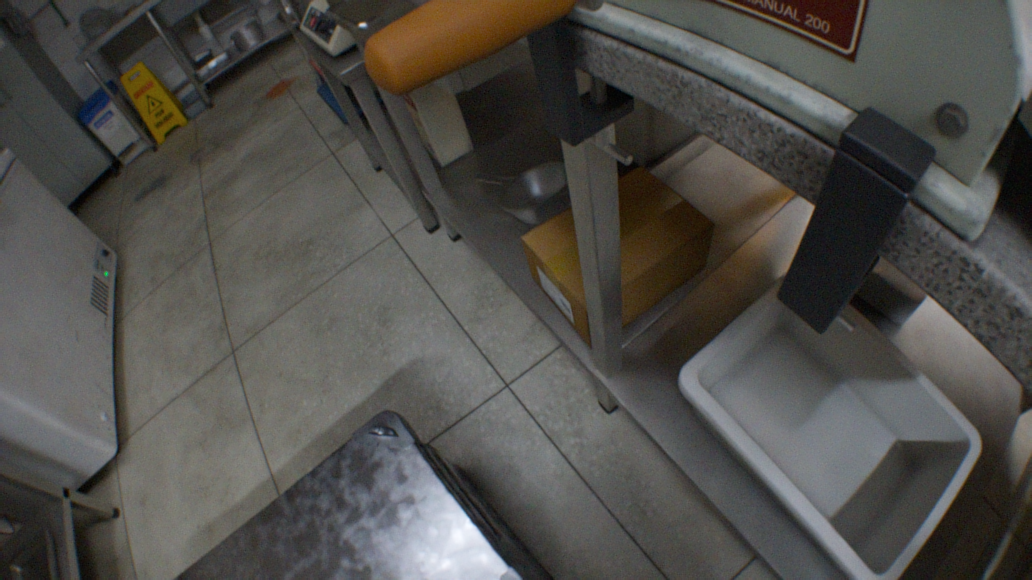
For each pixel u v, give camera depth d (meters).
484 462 0.992
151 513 1.067
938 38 0.078
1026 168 0.103
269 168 1.904
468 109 1.481
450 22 0.125
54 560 0.755
